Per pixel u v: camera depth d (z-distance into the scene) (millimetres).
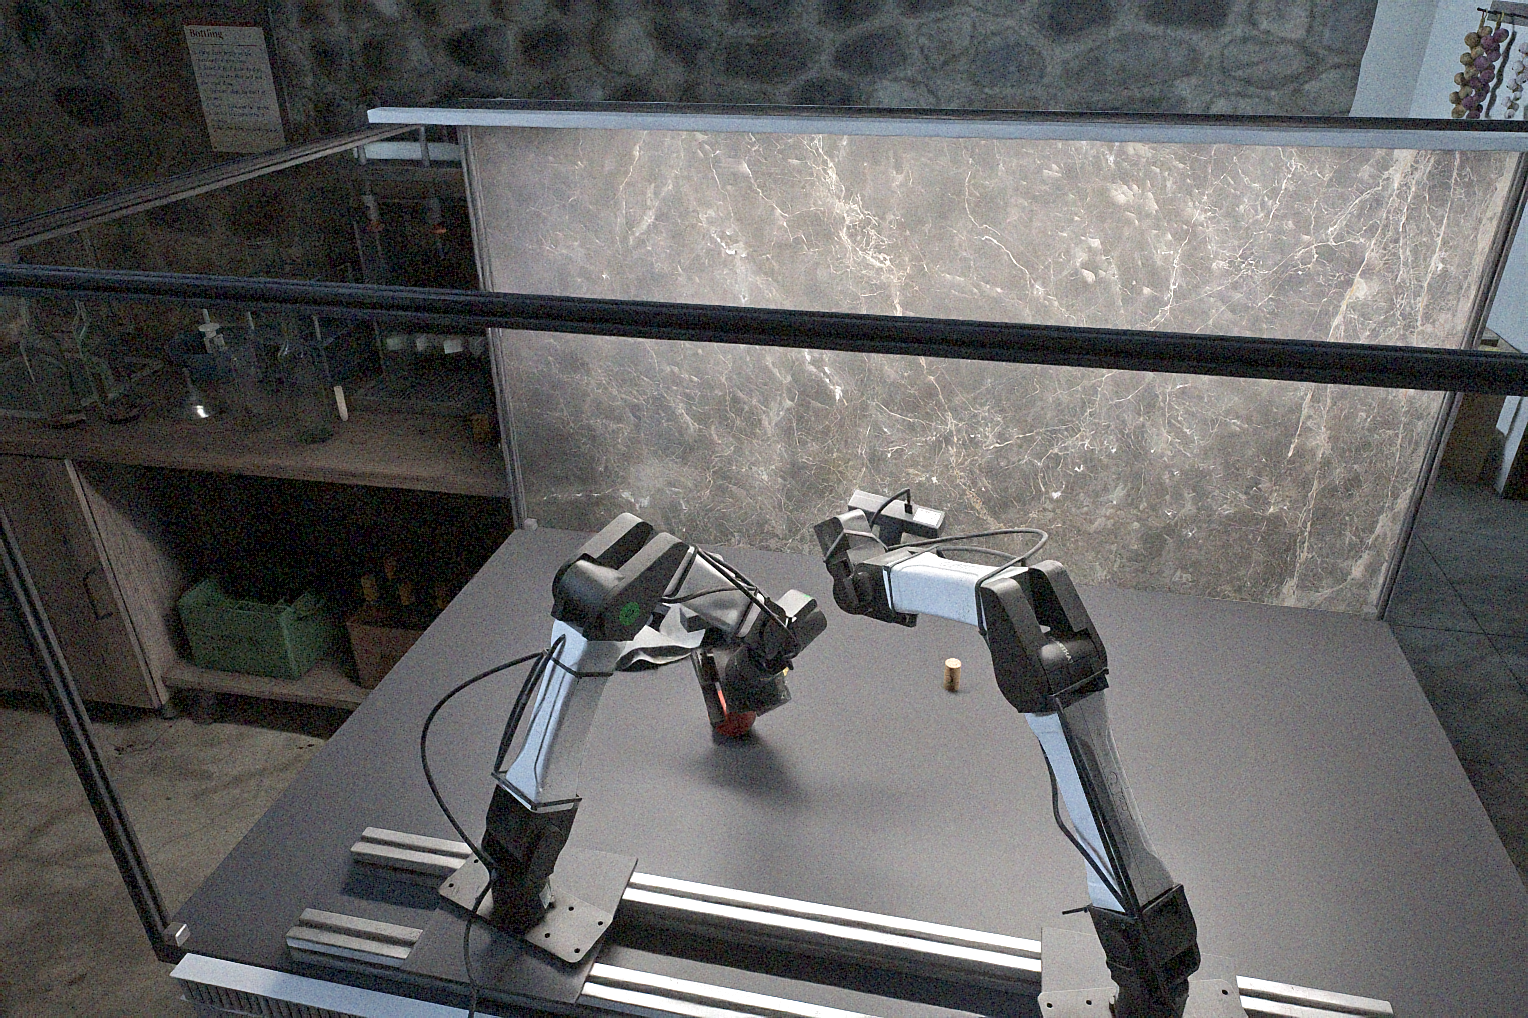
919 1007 1098
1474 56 4231
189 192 1106
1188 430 1650
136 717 2804
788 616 1263
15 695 2892
